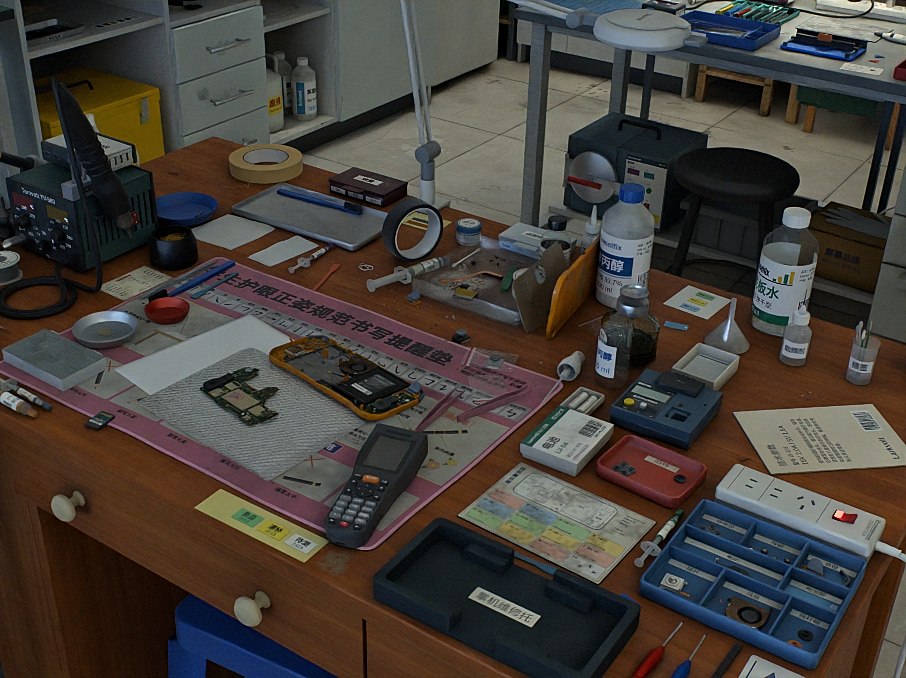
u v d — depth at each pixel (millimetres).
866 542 1153
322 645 1195
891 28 2861
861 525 1175
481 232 1832
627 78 3449
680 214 3276
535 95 3045
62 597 1565
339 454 1304
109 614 1656
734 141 4380
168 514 1241
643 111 3742
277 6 3970
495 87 4866
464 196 3854
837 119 4632
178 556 1287
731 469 1254
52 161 1710
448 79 4795
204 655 1482
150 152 3498
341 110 4158
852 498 1263
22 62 3026
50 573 1532
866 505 1253
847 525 1175
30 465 1398
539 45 2977
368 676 1170
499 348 1521
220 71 3600
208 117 3615
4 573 1611
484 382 1444
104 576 1622
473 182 3961
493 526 1202
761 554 1151
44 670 1669
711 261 3082
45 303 1593
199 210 1855
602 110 4649
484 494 1248
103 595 1633
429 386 1432
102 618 1646
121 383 1419
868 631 1700
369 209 1874
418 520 1210
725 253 3116
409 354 1497
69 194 1609
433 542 1169
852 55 2618
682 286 1689
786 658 1049
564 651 1049
